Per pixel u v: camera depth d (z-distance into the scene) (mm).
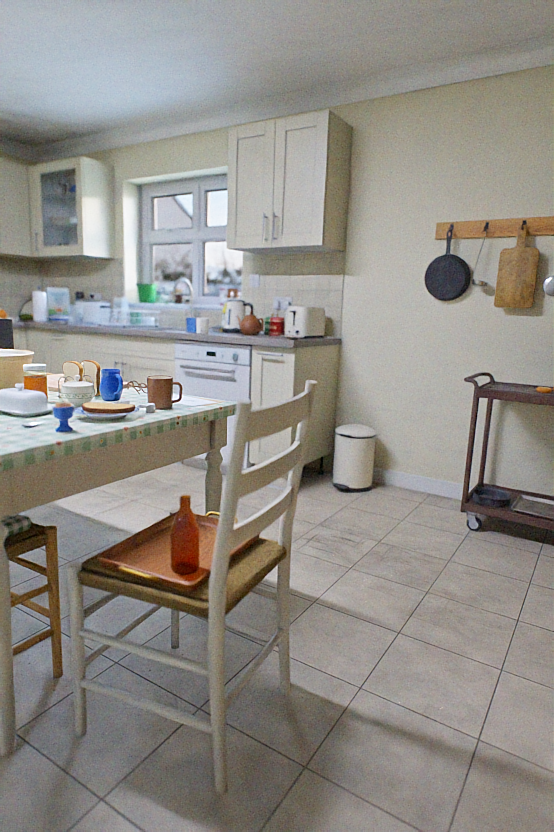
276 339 2987
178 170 3936
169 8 2400
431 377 3148
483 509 2628
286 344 2934
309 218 3081
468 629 1848
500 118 2755
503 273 2793
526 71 2663
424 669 1631
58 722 1374
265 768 1258
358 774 1251
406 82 2963
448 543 2542
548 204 2696
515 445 2951
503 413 2960
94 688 1285
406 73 2925
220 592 1096
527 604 2023
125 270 4391
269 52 2777
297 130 3041
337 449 3244
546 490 2899
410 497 3165
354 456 3176
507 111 2734
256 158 3212
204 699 1473
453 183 2924
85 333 3892
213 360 3258
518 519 2546
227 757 1285
